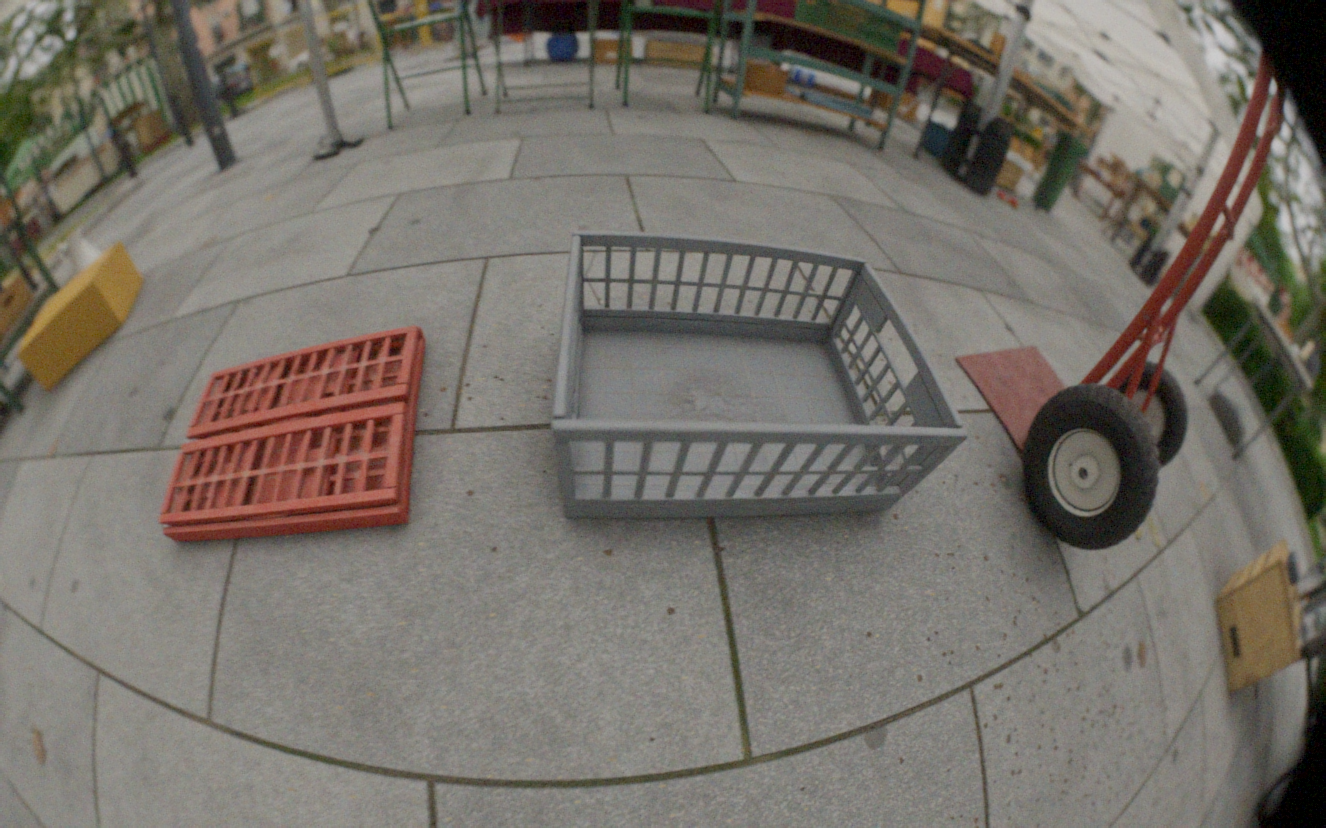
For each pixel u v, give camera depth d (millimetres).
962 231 1046
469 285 694
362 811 269
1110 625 339
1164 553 388
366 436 461
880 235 905
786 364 593
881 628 390
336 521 415
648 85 1830
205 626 348
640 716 349
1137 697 251
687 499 425
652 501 425
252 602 376
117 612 322
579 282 508
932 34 1108
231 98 3196
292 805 255
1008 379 622
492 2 1809
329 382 525
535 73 2092
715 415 536
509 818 286
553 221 825
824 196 1010
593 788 308
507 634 390
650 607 410
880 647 378
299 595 390
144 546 388
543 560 435
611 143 1146
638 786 310
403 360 526
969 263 903
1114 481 313
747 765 320
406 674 358
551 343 614
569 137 1181
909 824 257
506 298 673
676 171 1017
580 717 347
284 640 359
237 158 1555
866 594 414
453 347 607
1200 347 1331
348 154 1233
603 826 286
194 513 382
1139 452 262
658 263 521
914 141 1889
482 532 450
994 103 1068
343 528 431
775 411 543
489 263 733
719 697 359
